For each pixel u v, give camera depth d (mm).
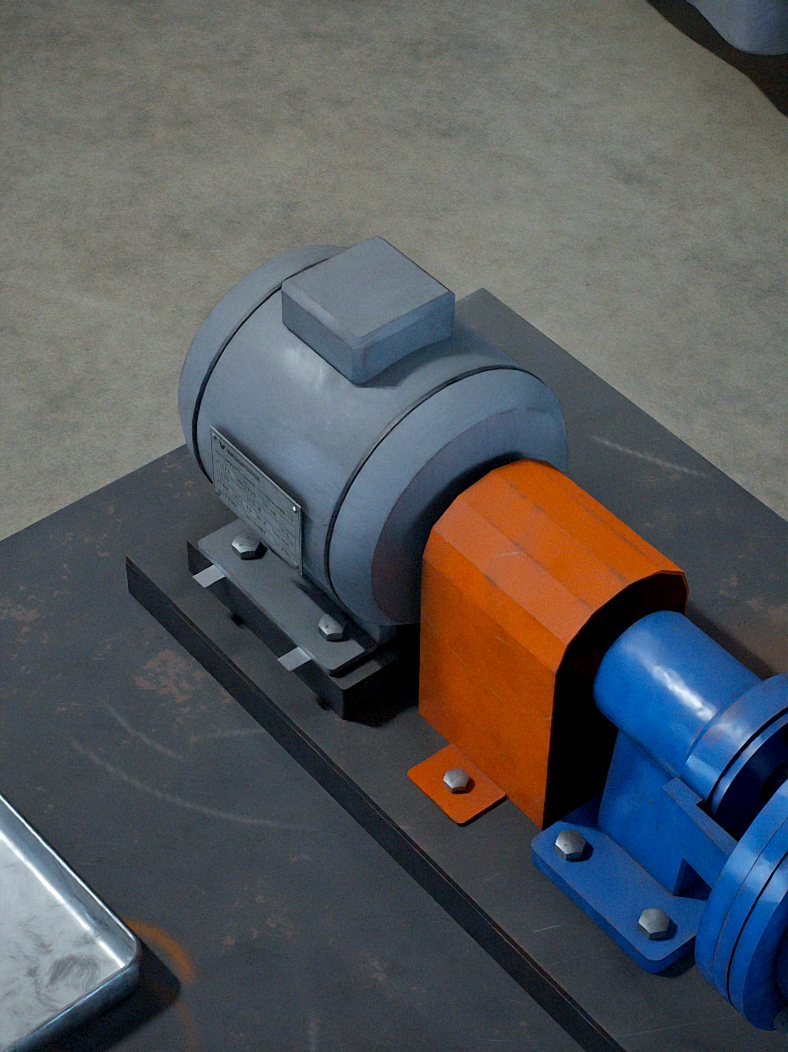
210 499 1278
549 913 1051
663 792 958
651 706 986
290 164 2915
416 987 1058
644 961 1025
